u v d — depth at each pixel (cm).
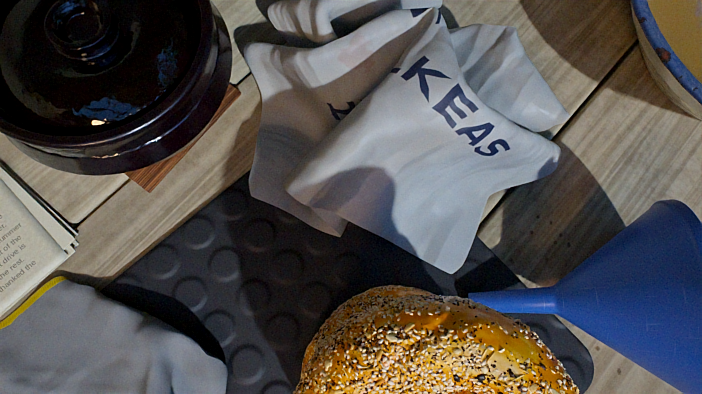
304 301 31.0
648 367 26.0
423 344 15.6
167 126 26.0
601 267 27.1
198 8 27.3
